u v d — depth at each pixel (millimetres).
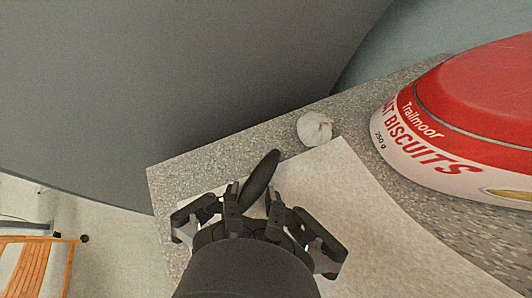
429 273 132
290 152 226
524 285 130
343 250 89
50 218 1267
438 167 144
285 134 241
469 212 150
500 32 226
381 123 187
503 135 116
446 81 135
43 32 123
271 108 351
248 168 229
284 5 168
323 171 199
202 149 258
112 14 133
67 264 911
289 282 53
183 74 216
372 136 201
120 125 256
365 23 219
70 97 187
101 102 210
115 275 965
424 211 155
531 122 110
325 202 181
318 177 197
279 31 198
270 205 159
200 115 298
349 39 239
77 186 366
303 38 216
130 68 185
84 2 118
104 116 230
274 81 281
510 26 223
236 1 154
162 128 295
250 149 242
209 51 198
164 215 221
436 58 249
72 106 198
